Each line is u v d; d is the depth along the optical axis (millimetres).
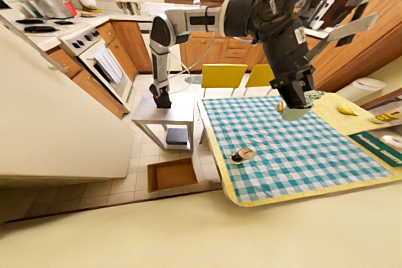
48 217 703
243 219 269
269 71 874
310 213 252
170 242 211
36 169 416
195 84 2107
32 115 431
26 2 927
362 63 1174
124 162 970
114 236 273
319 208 272
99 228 350
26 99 422
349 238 157
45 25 852
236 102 613
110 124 874
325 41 154
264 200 319
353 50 1109
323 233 175
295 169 382
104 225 374
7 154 356
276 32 171
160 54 328
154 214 426
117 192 919
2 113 360
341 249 139
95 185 944
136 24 1513
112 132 881
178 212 408
